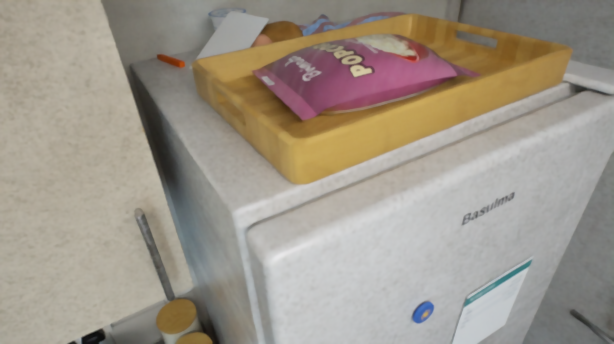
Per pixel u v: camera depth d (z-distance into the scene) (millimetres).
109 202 507
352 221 329
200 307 1156
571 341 1104
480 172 392
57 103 423
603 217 920
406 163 396
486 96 447
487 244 487
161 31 744
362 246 347
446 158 397
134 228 544
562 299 1090
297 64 490
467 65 584
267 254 302
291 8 855
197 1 751
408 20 710
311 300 346
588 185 570
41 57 397
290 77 487
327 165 363
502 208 459
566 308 1086
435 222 394
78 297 551
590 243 968
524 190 466
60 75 412
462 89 418
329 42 533
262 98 521
